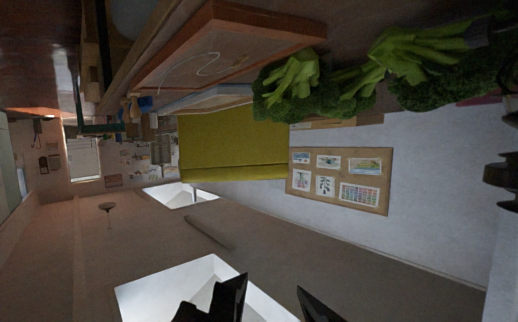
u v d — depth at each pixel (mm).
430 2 224
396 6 226
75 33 1487
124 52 984
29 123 5491
